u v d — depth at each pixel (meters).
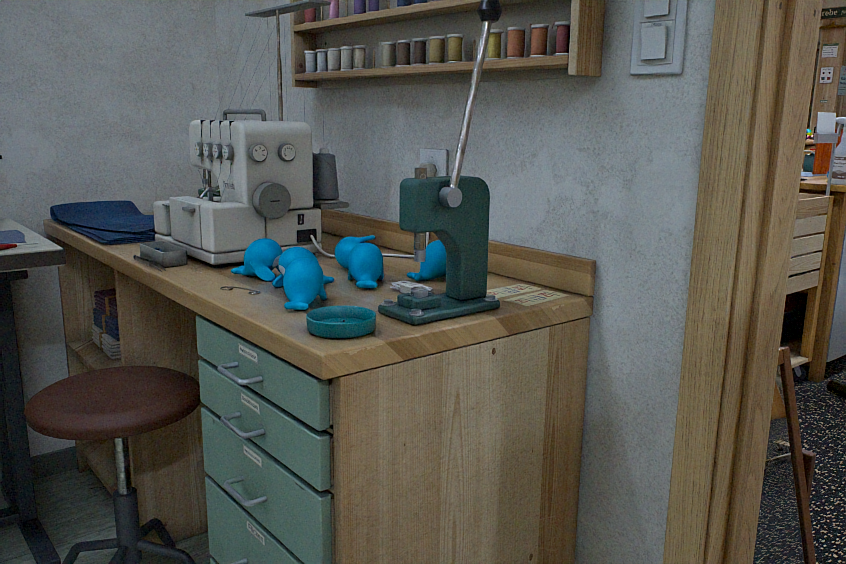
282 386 1.014
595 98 1.185
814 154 3.543
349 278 1.306
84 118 2.049
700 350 1.083
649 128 1.115
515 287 1.272
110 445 2.155
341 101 1.754
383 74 1.490
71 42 1.995
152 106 2.157
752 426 1.119
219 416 1.232
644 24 1.088
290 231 1.474
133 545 1.568
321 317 1.036
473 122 1.411
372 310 1.024
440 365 1.035
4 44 1.899
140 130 2.148
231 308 1.114
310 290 1.114
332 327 0.960
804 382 3.016
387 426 0.994
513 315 1.111
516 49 1.231
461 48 1.354
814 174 3.367
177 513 1.819
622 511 1.252
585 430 1.293
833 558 1.802
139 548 1.574
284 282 1.121
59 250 1.529
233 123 1.396
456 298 1.123
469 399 1.084
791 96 1.011
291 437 1.013
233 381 1.152
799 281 2.791
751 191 1.013
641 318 1.171
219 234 1.380
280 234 1.461
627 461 1.230
